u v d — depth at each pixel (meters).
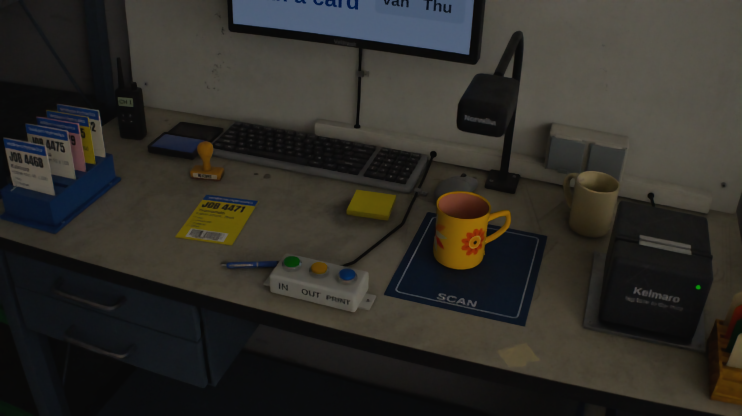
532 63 1.384
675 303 1.037
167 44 1.624
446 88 1.467
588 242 1.293
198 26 1.576
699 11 1.229
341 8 1.349
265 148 1.519
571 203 1.319
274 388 1.924
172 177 1.442
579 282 1.192
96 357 2.068
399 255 1.242
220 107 1.663
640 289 1.045
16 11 1.758
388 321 1.097
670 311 1.046
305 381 1.951
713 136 1.332
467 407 1.923
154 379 1.927
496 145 1.493
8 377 1.968
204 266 1.196
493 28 1.374
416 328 1.085
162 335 1.267
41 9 1.729
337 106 1.566
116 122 1.653
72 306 1.317
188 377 1.301
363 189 1.424
